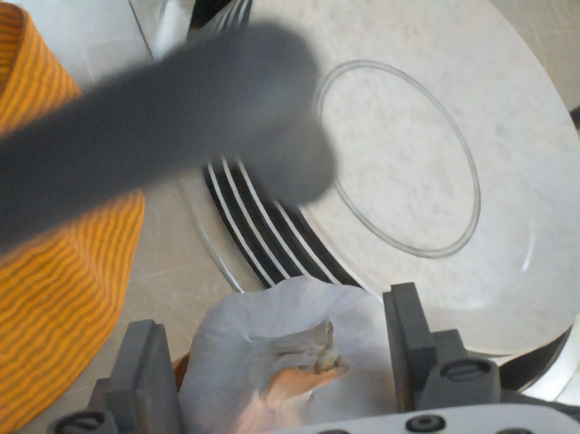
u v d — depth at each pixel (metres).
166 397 0.243
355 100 0.648
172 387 0.253
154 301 0.508
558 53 0.803
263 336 0.249
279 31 0.050
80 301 0.473
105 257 0.495
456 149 0.686
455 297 0.622
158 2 0.585
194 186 0.546
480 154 0.696
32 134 0.051
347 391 0.253
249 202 0.592
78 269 0.469
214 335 0.261
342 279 0.571
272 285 0.571
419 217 0.640
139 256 0.513
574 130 0.713
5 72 0.504
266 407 0.248
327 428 0.180
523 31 0.787
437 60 0.702
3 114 0.479
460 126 0.697
